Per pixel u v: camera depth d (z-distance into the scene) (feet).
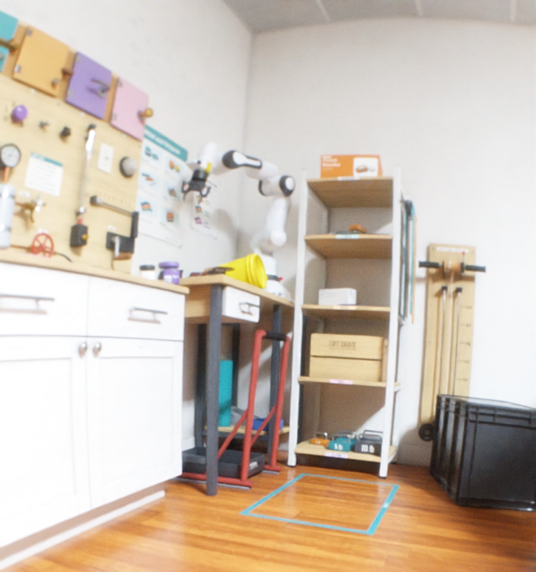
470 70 6.133
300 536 4.884
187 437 8.345
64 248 4.329
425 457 8.602
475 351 7.832
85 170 4.231
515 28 5.366
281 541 4.727
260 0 5.872
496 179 6.770
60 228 4.188
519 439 5.851
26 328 3.312
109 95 4.089
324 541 4.772
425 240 7.591
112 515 5.143
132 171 4.795
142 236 6.112
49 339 3.578
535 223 6.770
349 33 6.602
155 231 6.337
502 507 6.094
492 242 7.171
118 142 4.542
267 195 7.244
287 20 6.617
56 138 3.676
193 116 6.379
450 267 7.221
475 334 7.752
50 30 3.180
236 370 9.291
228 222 8.324
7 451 3.393
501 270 7.262
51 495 3.943
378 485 7.104
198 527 5.010
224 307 5.592
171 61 5.352
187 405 8.180
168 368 5.395
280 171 8.091
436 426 7.639
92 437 4.333
